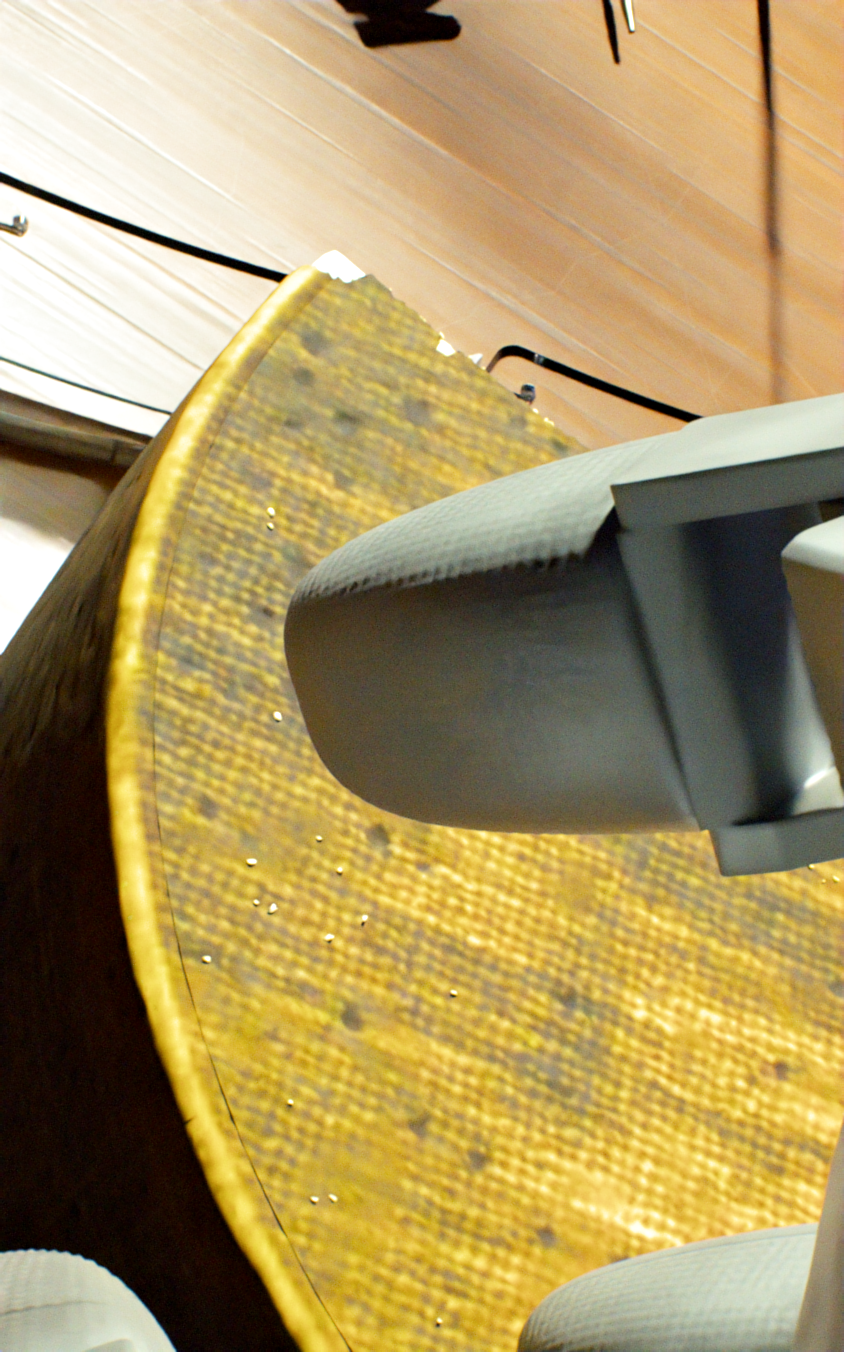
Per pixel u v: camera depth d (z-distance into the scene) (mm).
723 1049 283
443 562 205
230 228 455
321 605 213
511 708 203
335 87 480
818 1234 116
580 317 476
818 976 292
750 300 494
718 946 289
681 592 196
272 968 267
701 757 199
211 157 461
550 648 200
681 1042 282
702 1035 283
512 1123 269
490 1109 269
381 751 212
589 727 201
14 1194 282
